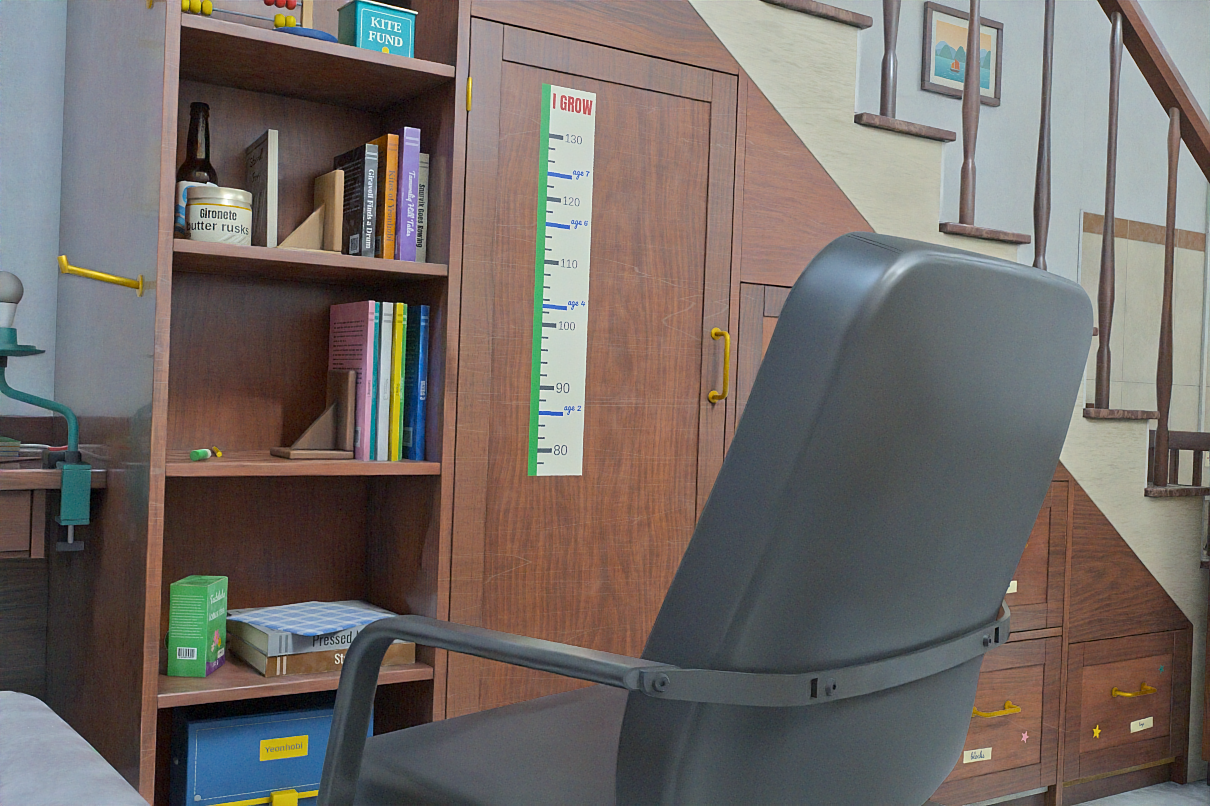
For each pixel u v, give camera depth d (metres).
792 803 1.074
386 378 1.802
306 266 1.716
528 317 1.871
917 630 1.147
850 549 1.005
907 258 0.965
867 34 3.471
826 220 2.199
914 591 1.102
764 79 2.111
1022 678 2.541
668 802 1.015
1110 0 2.698
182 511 1.880
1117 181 4.135
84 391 2.017
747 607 0.988
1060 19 3.941
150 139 1.621
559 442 1.906
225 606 1.762
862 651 1.089
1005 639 1.321
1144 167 4.217
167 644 1.790
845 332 0.948
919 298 0.975
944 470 1.055
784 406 0.975
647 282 1.991
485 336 1.826
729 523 0.998
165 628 1.871
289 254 1.663
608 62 1.934
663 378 2.014
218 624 1.733
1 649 2.267
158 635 1.577
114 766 1.710
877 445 0.980
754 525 0.981
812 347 0.964
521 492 1.872
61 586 2.170
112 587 1.760
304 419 1.982
